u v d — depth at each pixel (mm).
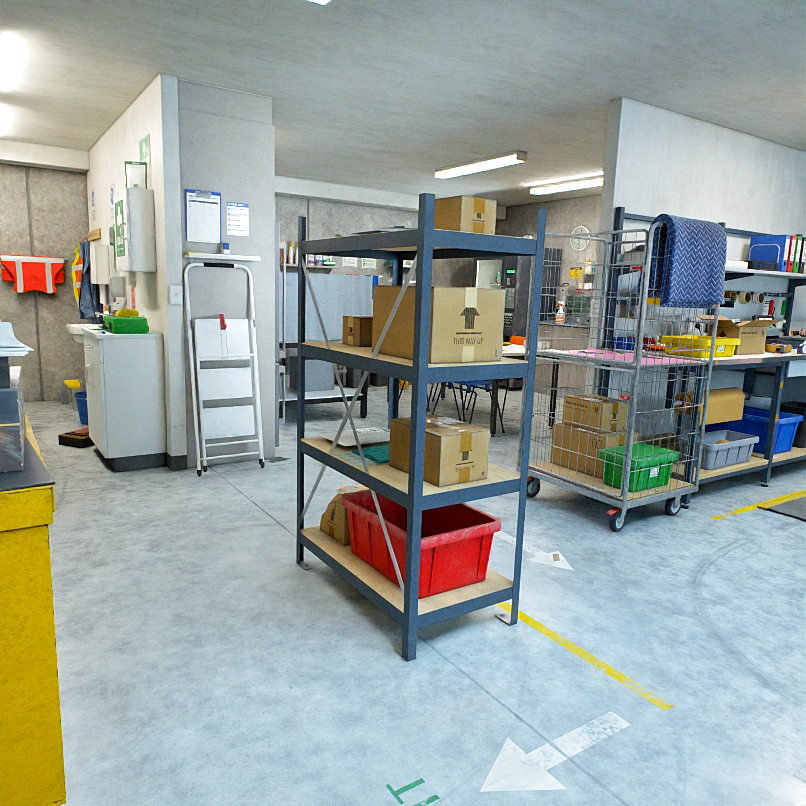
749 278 5072
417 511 2060
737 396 4196
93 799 1533
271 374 4519
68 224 6359
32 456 1261
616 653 2237
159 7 2889
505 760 1706
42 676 1148
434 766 1676
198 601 2505
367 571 2455
